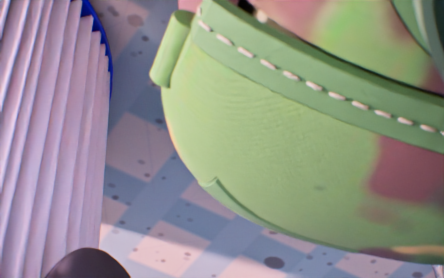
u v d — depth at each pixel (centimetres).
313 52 12.6
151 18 29.5
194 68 13.4
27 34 24.7
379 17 12.1
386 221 15.0
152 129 32.5
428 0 10.1
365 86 12.6
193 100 13.8
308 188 14.4
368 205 14.6
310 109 13.1
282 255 37.2
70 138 23.9
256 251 37.0
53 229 21.3
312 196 14.5
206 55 13.1
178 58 13.8
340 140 13.4
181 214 35.3
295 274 38.0
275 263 37.5
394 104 12.7
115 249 36.3
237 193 15.0
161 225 35.6
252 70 12.9
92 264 18.7
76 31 26.8
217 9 12.6
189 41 13.3
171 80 14.0
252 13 13.8
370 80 12.6
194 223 35.7
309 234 15.7
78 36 27.7
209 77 13.3
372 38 12.3
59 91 24.5
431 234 15.3
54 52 25.2
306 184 14.3
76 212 22.5
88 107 25.9
